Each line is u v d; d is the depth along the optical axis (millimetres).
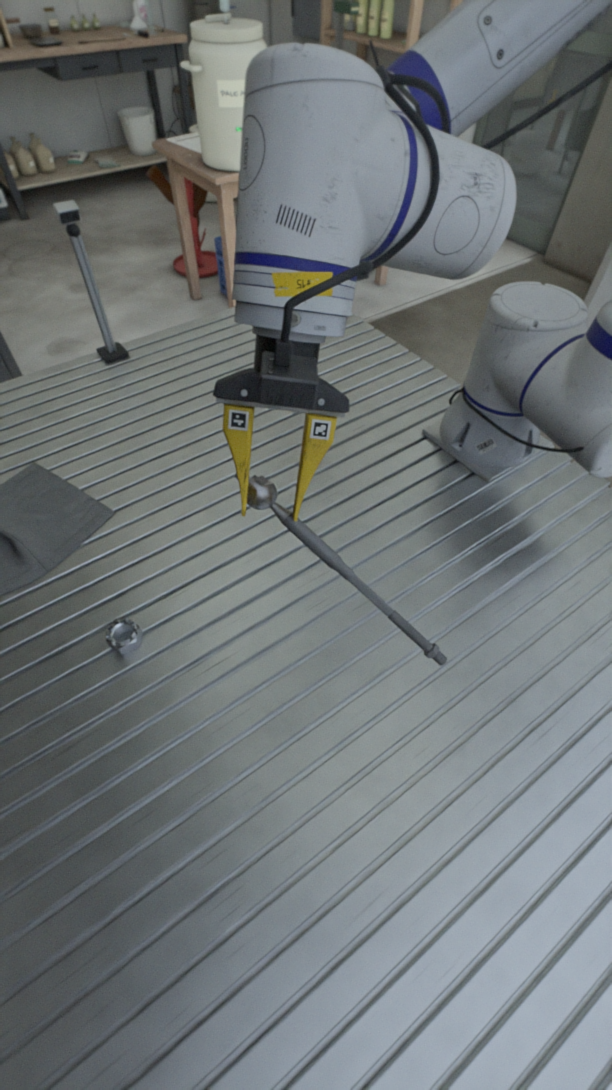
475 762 673
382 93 342
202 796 645
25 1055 501
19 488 968
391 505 953
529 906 588
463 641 782
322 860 605
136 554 878
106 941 556
